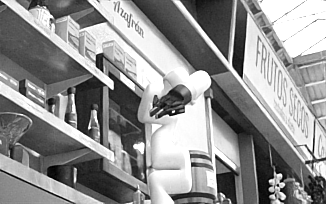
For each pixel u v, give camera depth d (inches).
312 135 256.17
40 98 78.84
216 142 186.28
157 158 99.44
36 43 84.53
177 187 96.85
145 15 141.81
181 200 123.04
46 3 85.07
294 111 229.82
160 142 100.97
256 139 210.75
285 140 216.56
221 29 172.78
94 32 116.24
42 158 90.66
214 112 190.70
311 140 254.05
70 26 89.77
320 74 838.13
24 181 55.98
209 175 125.71
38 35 82.67
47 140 85.27
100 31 118.68
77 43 90.86
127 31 128.33
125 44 128.18
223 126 196.32
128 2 132.02
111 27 123.63
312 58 812.94
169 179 96.84
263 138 211.59
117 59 112.91
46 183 58.54
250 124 199.16
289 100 223.80
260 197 274.79
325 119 895.64
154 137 101.91
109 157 90.40
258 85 190.17
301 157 237.31
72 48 87.03
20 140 84.93
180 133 146.49
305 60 816.24
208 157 128.40
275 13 733.55
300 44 809.70
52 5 97.04
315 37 811.26
